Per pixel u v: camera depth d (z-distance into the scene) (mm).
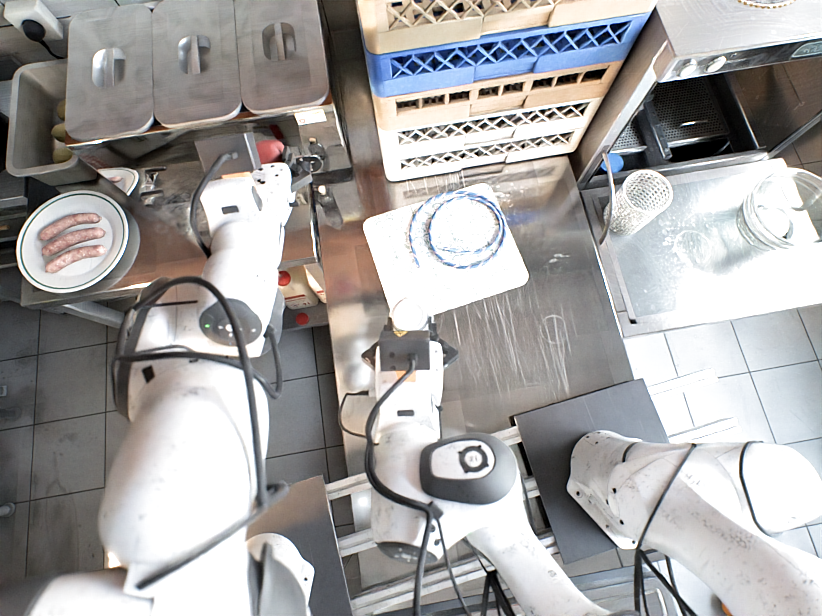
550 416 909
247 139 547
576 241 1048
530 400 954
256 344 567
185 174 994
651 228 1136
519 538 527
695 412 1779
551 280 1024
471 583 865
